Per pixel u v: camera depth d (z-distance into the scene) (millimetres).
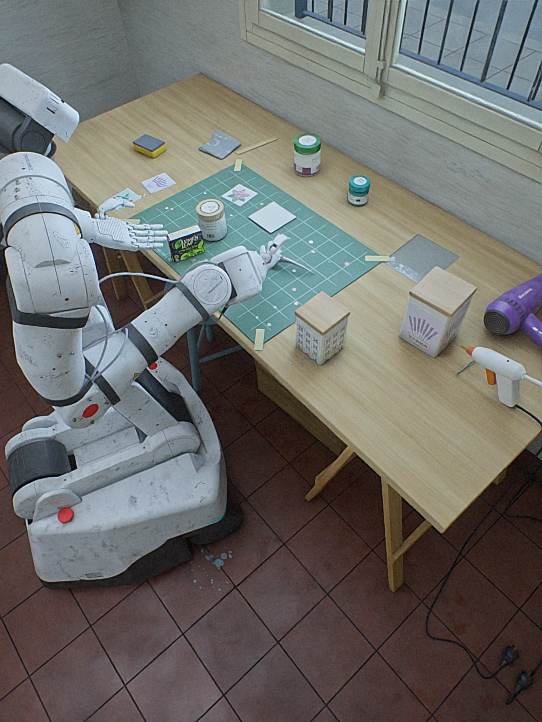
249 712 1397
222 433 1909
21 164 704
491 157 1215
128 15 2159
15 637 1532
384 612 1528
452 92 1199
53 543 1372
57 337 713
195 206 1459
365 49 1320
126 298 2343
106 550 1403
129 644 1508
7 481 1833
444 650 1463
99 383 852
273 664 1461
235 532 1689
